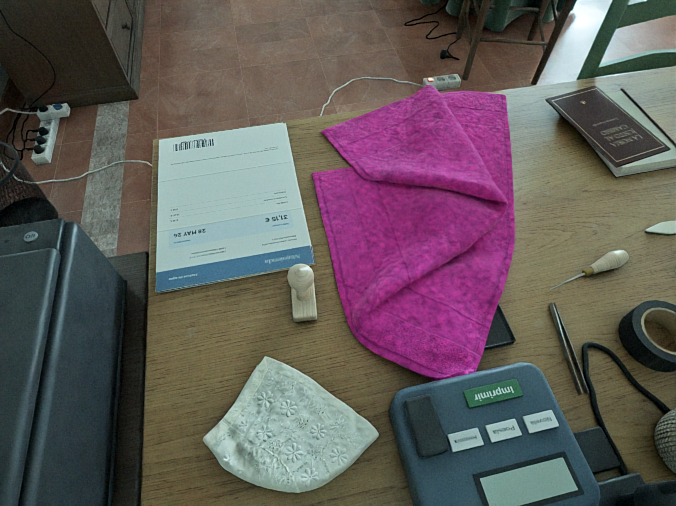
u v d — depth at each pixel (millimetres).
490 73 2106
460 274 558
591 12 2435
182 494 429
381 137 720
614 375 498
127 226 1572
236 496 429
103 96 1941
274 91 2023
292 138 724
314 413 461
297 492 425
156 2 2490
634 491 421
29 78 1821
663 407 473
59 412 388
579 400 482
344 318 538
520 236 610
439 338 502
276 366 495
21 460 334
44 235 464
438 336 503
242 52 2204
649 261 586
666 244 602
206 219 619
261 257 583
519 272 576
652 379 495
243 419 456
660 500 354
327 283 566
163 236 602
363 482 436
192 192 648
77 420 415
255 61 2160
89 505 409
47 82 1851
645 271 577
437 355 491
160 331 528
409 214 618
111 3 1890
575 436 451
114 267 571
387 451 452
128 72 1958
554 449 411
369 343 505
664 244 602
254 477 413
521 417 427
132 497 463
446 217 592
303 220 619
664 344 519
